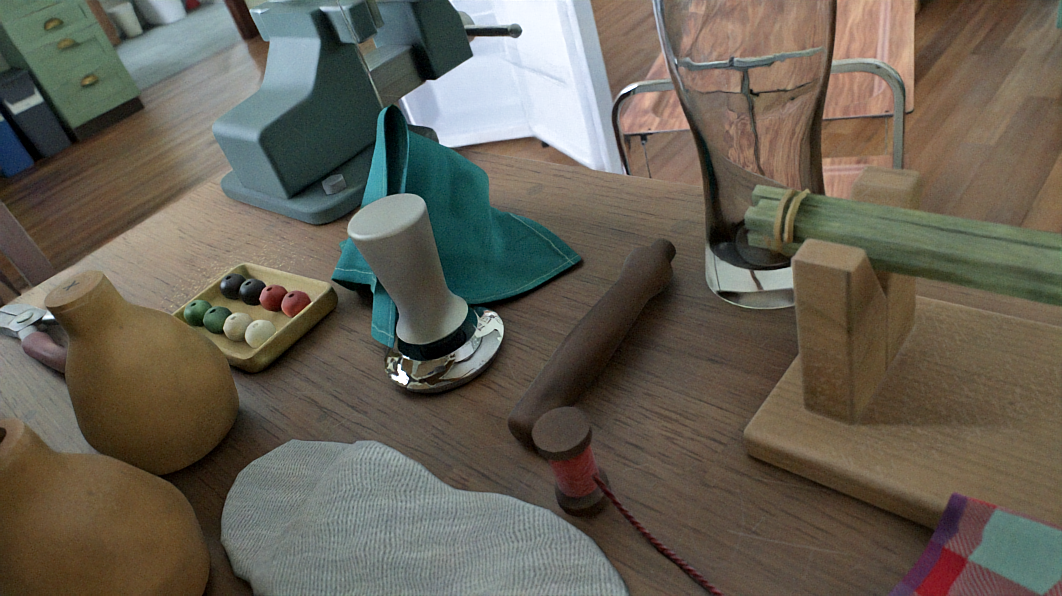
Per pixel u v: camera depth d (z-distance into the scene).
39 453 0.255
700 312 0.362
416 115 2.789
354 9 0.532
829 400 0.269
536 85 2.417
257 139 0.538
